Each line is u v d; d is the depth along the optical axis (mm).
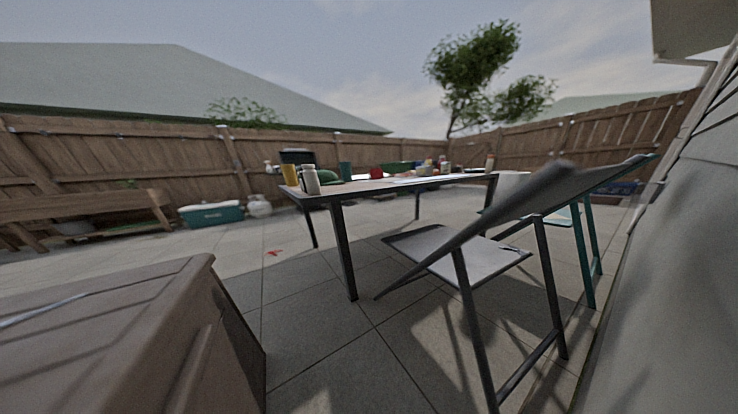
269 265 1163
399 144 4073
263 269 1117
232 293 902
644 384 218
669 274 304
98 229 1977
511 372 489
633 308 378
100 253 1564
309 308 768
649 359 238
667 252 370
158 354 197
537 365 501
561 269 928
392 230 1679
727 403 121
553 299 493
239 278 1034
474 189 4030
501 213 207
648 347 255
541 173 166
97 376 157
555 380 465
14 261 1505
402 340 599
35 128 1664
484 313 686
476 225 238
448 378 484
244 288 937
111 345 186
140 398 175
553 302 495
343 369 522
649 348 252
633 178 2539
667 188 851
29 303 262
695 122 982
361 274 996
